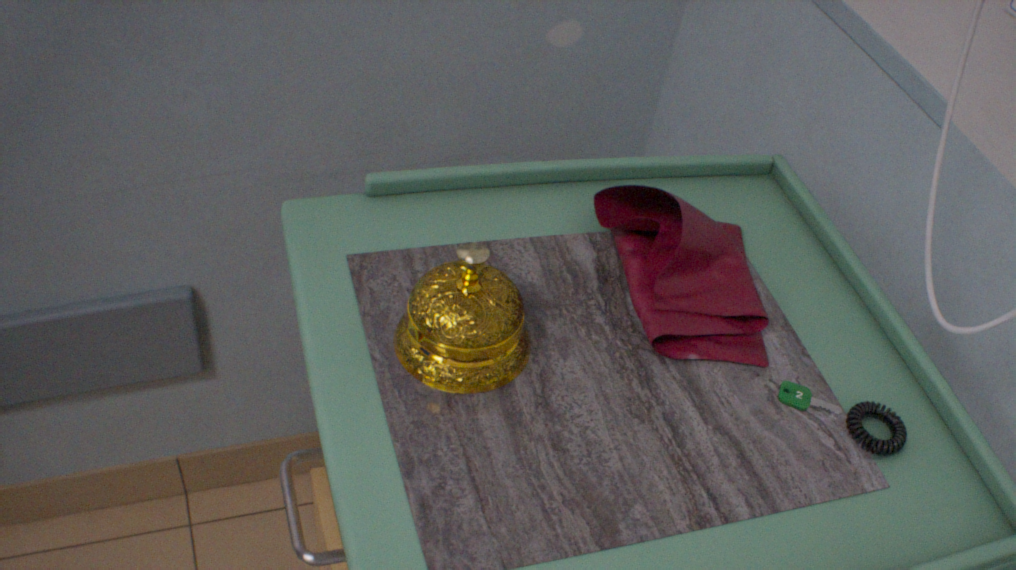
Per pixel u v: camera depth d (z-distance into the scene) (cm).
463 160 122.2
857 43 86.8
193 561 142.2
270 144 108.0
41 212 99.9
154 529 143.8
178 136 101.3
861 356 76.4
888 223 88.8
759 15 101.4
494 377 64.8
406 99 111.2
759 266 80.9
